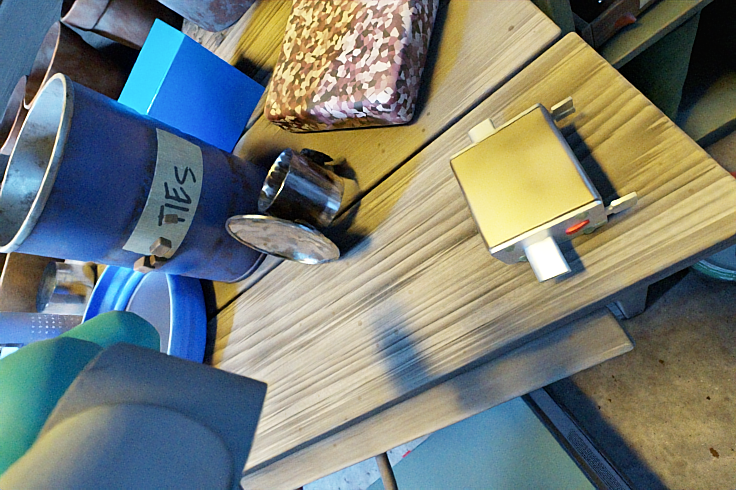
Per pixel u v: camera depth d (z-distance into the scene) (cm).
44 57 47.8
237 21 39.2
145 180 20.7
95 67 44.8
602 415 82.8
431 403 22.2
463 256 18.9
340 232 24.2
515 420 65.8
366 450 24.0
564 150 14.3
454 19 22.5
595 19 41.4
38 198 17.3
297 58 25.6
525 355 19.8
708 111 72.8
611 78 16.6
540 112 15.1
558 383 89.0
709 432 72.5
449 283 19.1
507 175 15.4
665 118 15.1
